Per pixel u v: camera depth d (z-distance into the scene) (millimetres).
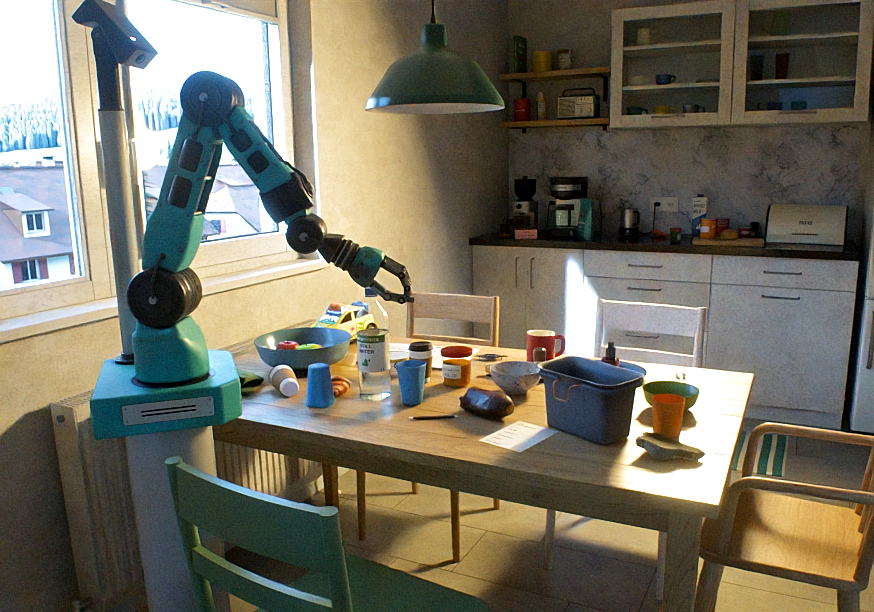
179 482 1174
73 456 1800
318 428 1596
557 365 1594
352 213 3020
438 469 1504
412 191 3459
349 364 2109
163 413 1340
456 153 3850
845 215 3483
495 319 2588
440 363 2070
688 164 4022
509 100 4439
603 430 1450
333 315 2306
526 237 3984
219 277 2433
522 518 2685
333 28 2792
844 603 1319
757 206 3900
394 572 1538
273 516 1042
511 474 1369
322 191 2821
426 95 1588
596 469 1353
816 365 3402
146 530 1424
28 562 1812
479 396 1650
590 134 4241
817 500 2750
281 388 1797
